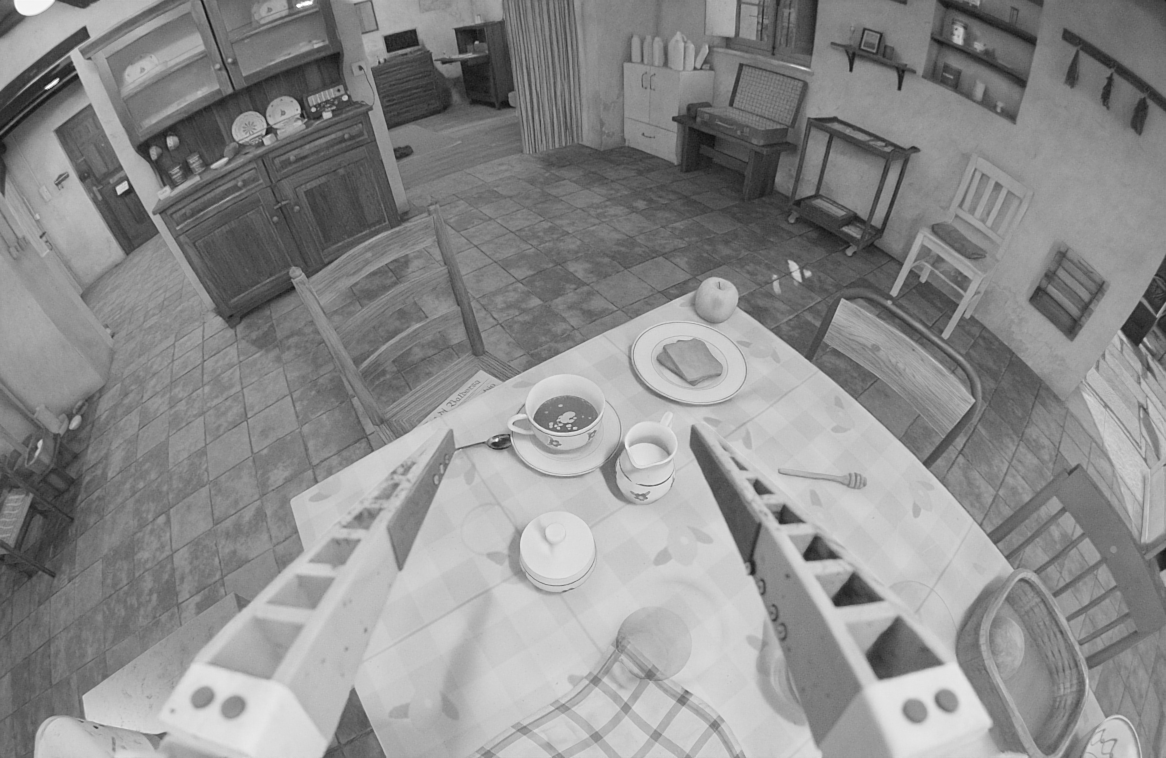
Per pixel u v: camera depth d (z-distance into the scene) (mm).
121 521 1599
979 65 963
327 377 1918
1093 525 355
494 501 587
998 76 905
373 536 90
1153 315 1235
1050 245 1117
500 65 3984
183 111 1400
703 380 659
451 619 504
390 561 96
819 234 2288
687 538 528
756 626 457
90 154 2828
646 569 513
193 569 1428
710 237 2286
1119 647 280
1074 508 390
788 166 2457
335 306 2246
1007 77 859
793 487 548
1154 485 863
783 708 400
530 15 2233
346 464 1624
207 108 1607
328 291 856
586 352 724
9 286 1409
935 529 478
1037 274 1276
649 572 511
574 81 2826
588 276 2127
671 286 2034
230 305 2197
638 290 2028
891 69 1366
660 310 769
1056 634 307
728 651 447
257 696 51
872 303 1884
